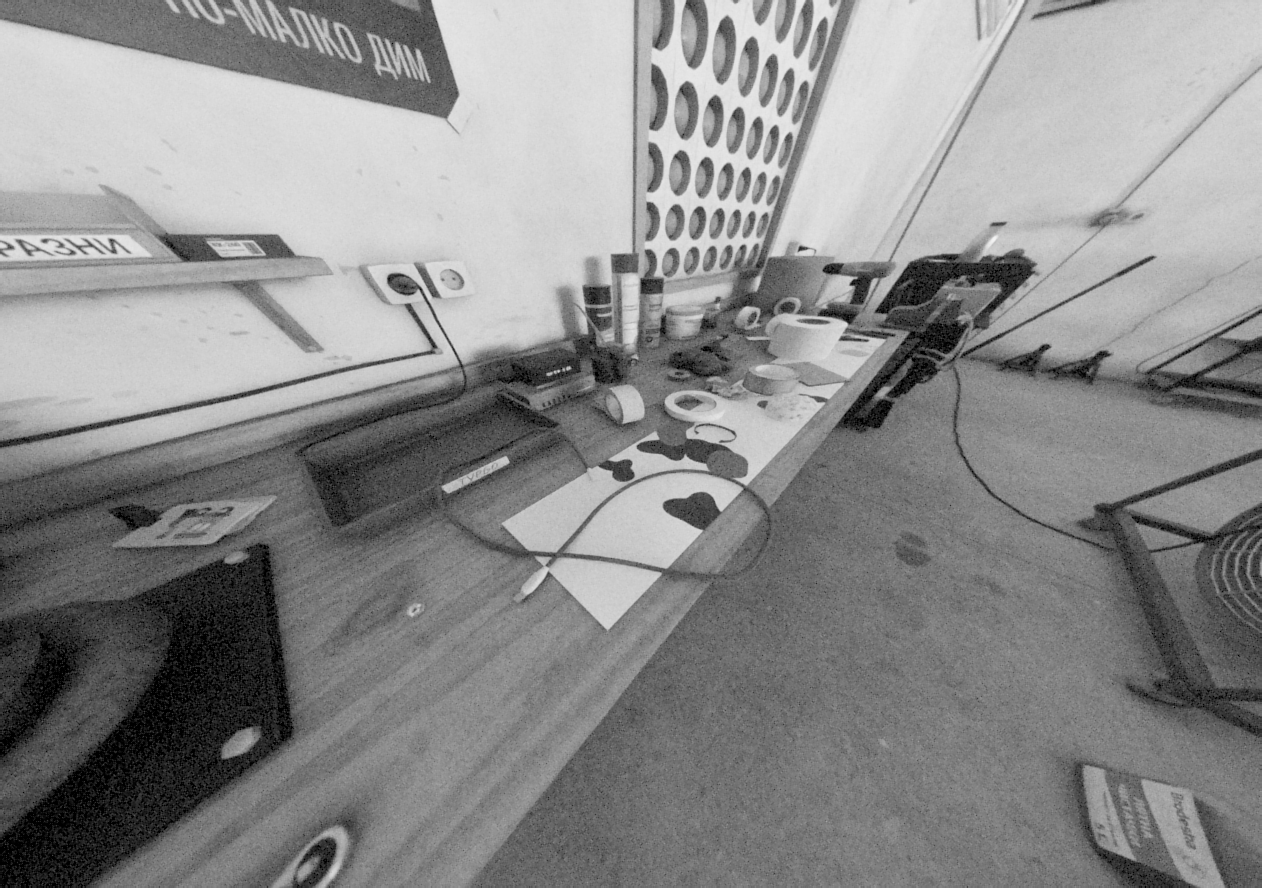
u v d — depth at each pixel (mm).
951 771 630
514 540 309
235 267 268
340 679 213
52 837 152
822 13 766
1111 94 1639
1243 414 1798
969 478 1377
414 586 270
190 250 265
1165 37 1481
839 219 1611
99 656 179
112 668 176
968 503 1251
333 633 238
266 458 439
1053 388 2143
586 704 199
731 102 733
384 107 364
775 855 549
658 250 856
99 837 152
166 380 371
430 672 215
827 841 560
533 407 523
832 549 1080
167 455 388
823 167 1171
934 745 662
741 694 743
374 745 185
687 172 779
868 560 1041
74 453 356
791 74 823
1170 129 1601
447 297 493
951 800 598
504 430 487
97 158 271
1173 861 472
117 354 337
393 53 344
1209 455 1482
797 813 588
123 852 149
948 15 1150
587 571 276
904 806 593
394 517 320
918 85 1324
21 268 210
